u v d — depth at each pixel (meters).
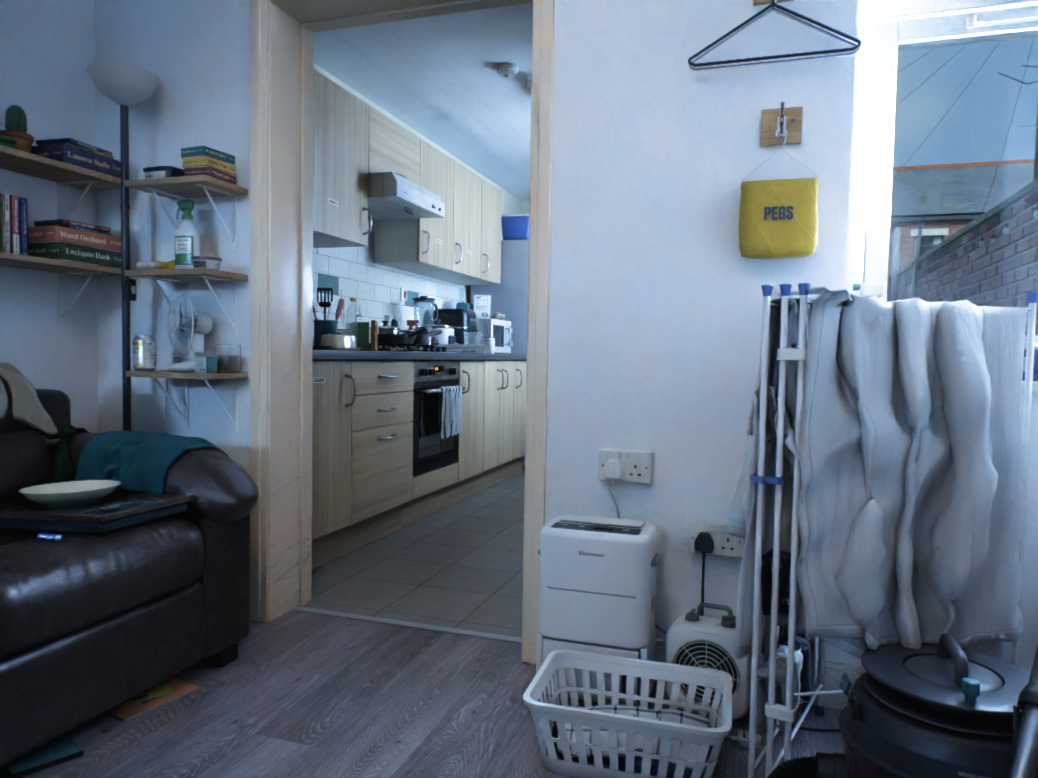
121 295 2.612
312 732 1.758
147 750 1.667
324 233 3.445
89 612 1.594
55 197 2.479
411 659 2.189
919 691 1.202
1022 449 1.504
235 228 2.447
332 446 3.074
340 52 3.709
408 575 3.020
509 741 1.732
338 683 2.021
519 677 2.079
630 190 2.044
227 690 1.968
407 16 2.466
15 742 1.491
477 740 1.734
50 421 2.120
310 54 2.589
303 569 2.627
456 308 5.414
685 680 1.760
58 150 2.292
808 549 1.408
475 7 2.394
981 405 1.367
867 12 1.955
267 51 2.377
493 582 2.946
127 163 2.422
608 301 2.075
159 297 2.560
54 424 2.281
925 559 1.425
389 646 2.283
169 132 2.519
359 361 3.258
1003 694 1.192
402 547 3.456
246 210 2.435
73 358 2.563
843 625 1.387
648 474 2.023
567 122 2.091
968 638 1.431
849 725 1.315
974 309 1.447
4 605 1.426
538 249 2.114
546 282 2.110
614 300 2.070
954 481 1.400
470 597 2.759
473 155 5.576
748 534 1.467
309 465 2.661
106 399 2.652
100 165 2.417
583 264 2.093
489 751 1.687
